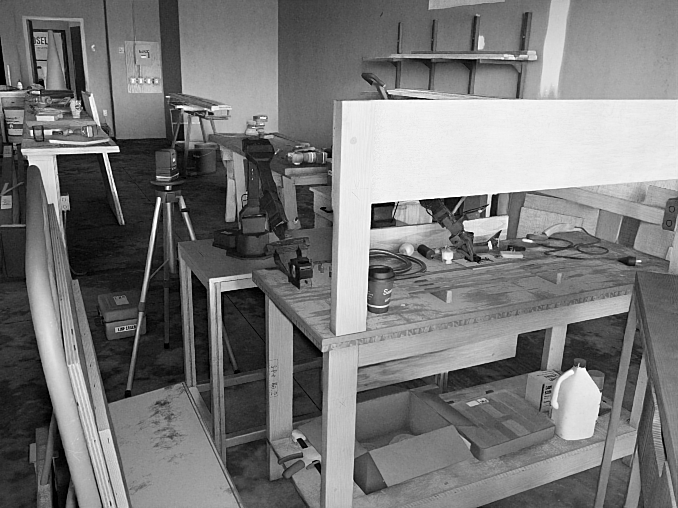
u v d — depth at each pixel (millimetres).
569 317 2045
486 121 1677
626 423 2441
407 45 7026
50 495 1786
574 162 1860
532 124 1749
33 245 1036
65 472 2324
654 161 2013
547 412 2502
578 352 3423
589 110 1828
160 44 11404
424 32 6699
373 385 2447
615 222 4141
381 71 7607
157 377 3029
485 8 5774
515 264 2116
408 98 6555
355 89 8270
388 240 2309
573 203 4431
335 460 1779
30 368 3081
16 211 5211
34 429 2584
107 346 3336
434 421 2196
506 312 1856
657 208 3556
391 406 2295
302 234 2675
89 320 3655
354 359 1708
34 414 2691
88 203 6514
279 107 10913
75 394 945
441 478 2086
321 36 9053
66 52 17708
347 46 8348
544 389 2472
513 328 1945
